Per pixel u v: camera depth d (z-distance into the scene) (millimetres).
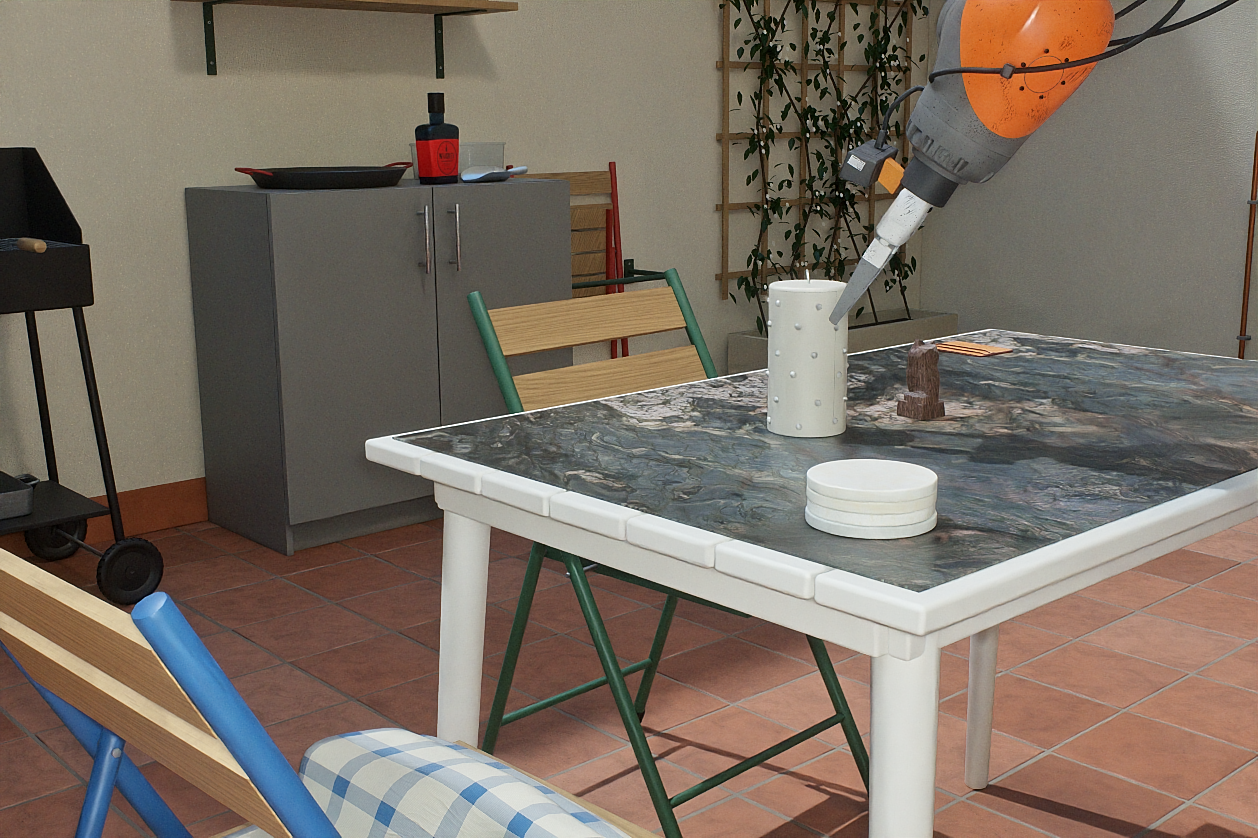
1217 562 3354
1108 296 5116
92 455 3551
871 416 1516
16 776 2306
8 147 3311
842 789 2239
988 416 1511
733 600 1123
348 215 3415
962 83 1276
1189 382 1693
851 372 1779
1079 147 5118
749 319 5088
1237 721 2475
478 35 4138
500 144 4247
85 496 3555
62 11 3347
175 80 3554
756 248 5058
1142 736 2418
